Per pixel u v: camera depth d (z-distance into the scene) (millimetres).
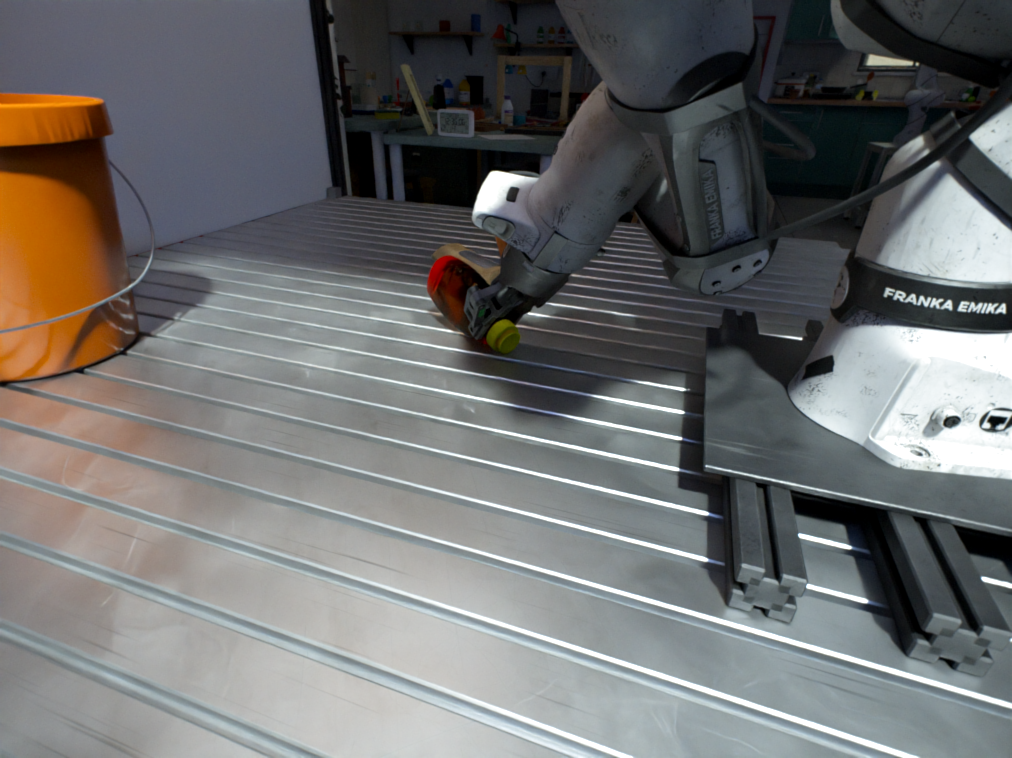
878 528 413
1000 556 414
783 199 5611
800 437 464
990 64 375
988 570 401
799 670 329
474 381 631
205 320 768
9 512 431
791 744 293
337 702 306
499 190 527
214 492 456
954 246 388
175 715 299
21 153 515
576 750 296
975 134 366
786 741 294
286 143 1350
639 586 380
